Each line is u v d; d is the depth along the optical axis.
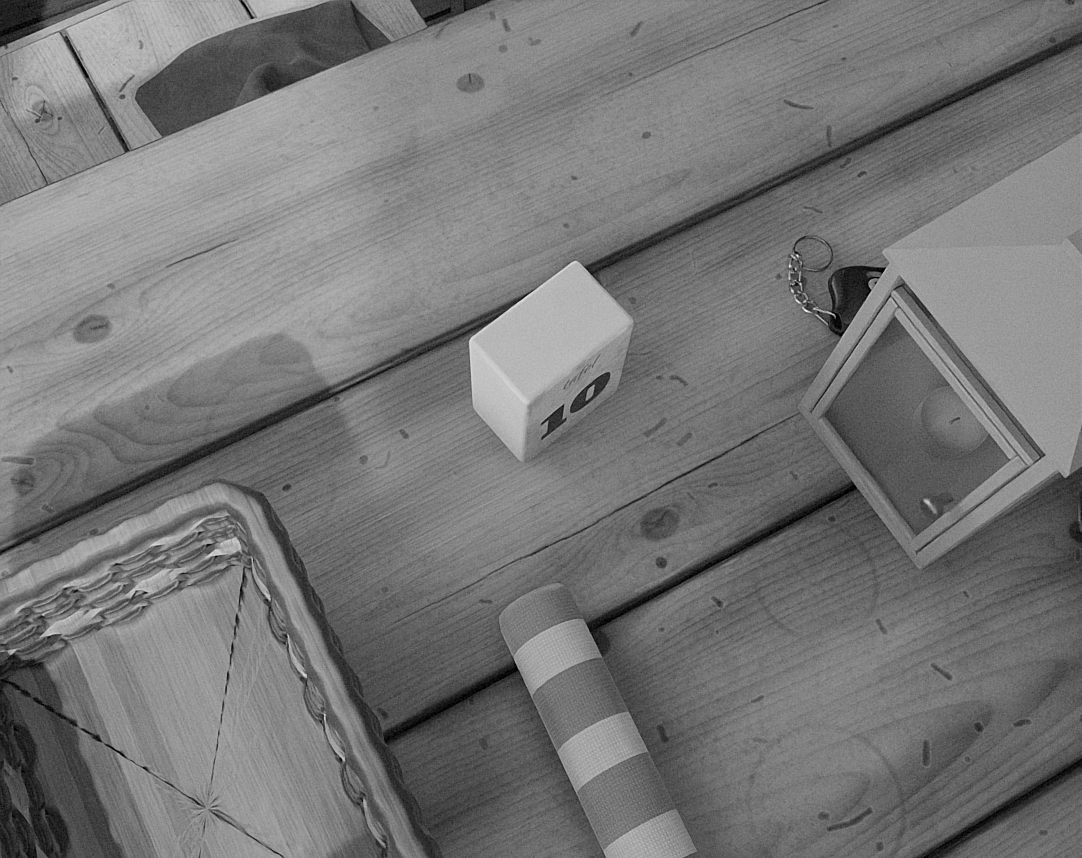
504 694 0.600
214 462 0.637
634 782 0.552
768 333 0.674
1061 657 0.616
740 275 0.687
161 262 0.676
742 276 0.686
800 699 0.604
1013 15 0.756
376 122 0.713
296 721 0.546
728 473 0.645
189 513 0.512
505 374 0.562
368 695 0.598
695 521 0.635
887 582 0.626
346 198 0.695
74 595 0.524
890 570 0.629
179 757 0.539
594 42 0.738
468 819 0.579
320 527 0.627
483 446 0.646
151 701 0.547
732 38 0.743
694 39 0.741
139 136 1.052
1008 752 0.598
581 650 0.574
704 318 0.676
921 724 0.602
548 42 0.737
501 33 0.738
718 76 0.733
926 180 0.713
